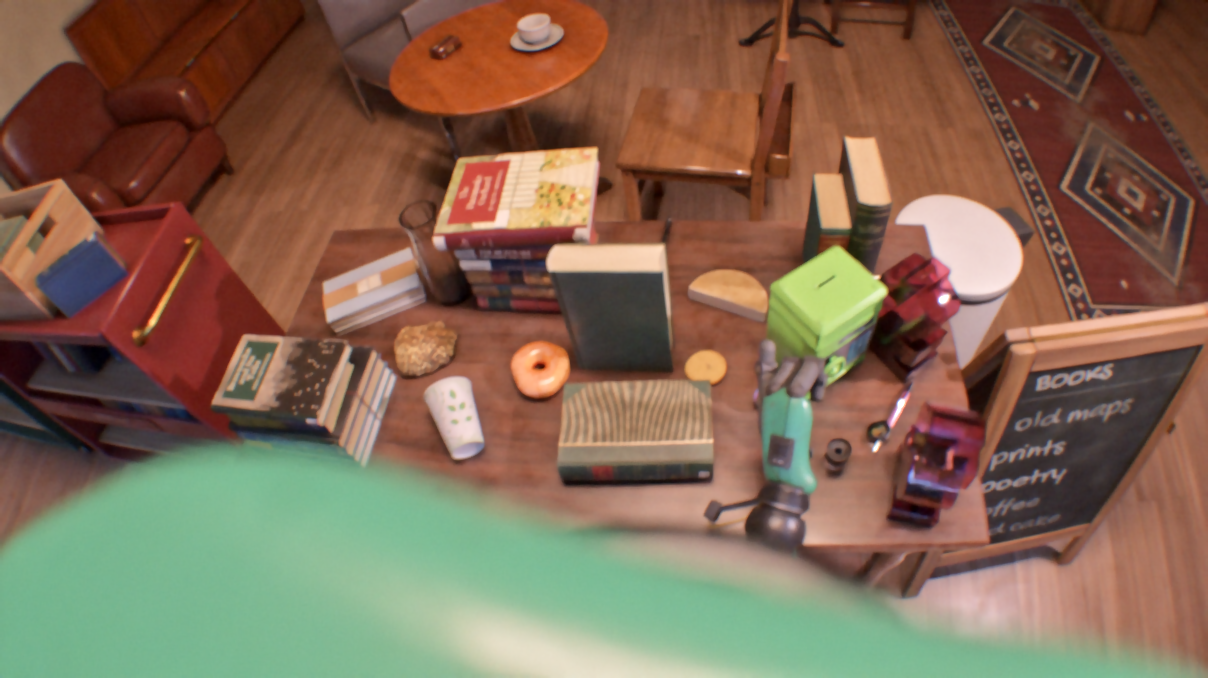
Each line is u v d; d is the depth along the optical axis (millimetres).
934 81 2629
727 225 1209
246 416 918
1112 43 2743
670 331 1018
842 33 2933
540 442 991
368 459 1008
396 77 1764
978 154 2316
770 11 3126
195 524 58
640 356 1008
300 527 58
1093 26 2854
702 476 900
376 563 55
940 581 1441
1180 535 1346
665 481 927
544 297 1102
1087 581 1350
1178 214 2001
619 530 135
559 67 1660
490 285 1104
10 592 54
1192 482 1422
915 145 2383
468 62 1749
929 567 1320
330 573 54
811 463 911
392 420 1048
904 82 2641
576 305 917
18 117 2107
